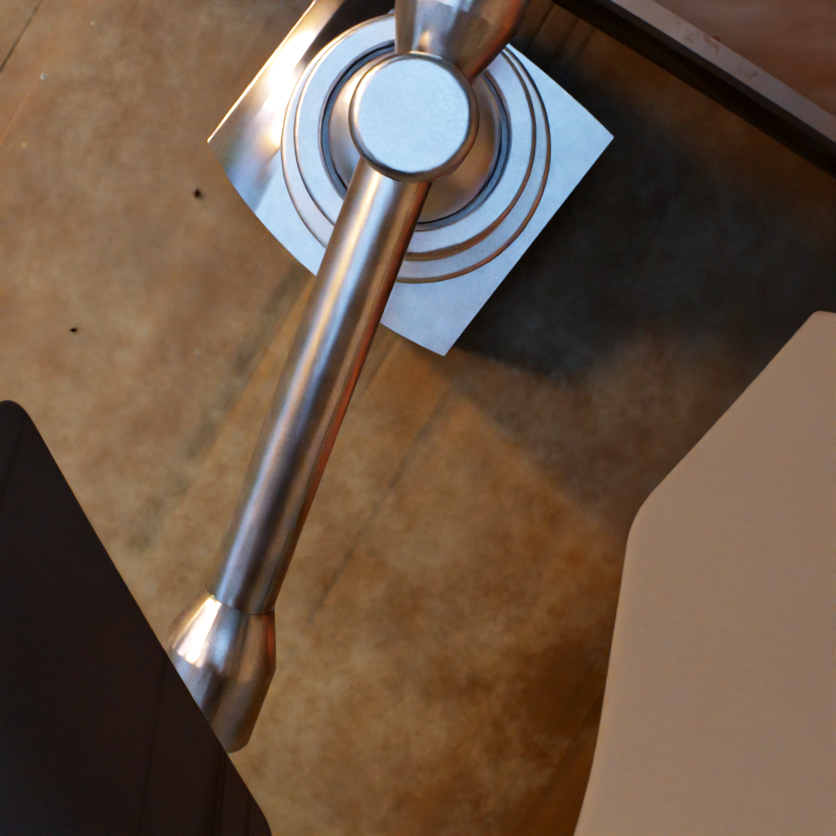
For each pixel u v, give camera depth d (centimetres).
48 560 10.5
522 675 22.7
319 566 22.4
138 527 22.1
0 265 21.7
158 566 22.2
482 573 22.5
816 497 6.6
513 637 22.6
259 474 15.2
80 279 21.8
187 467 22.1
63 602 10.6
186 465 22.1
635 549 6.5
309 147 16.6
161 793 11.5
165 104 21.8
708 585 6.2
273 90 19.7
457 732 22.6
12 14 21.5
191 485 22.1
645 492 22.6
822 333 8.1
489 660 22.6
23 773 9.3
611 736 5.4
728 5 21.8
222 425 22.1
